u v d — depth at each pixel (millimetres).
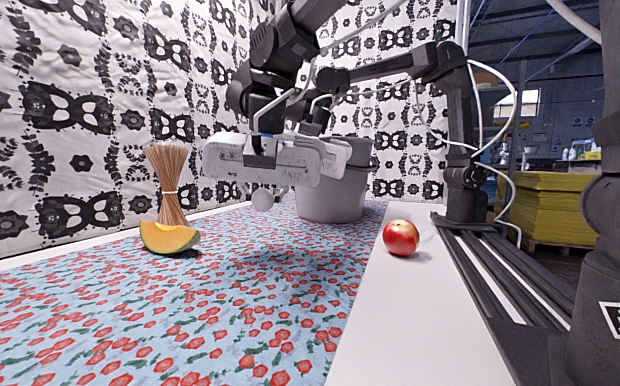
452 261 394
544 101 9523
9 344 198
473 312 257
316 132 431
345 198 616
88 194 484
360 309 263
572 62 9053
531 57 9367
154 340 210
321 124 502
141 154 582
